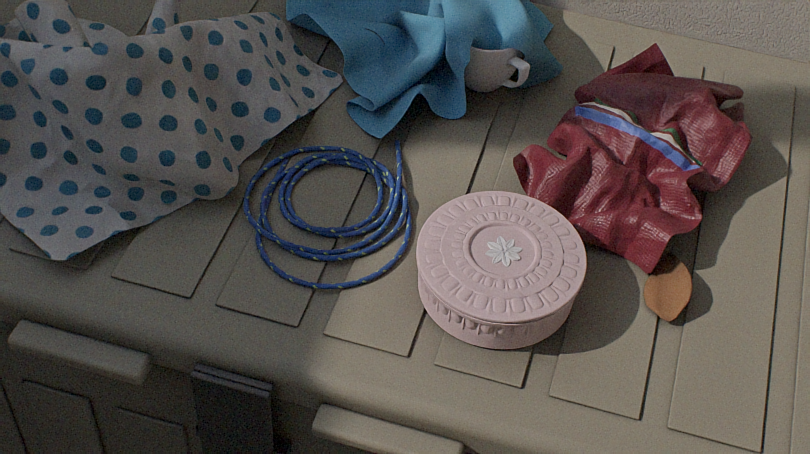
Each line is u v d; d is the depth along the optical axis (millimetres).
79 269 827
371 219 866
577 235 816
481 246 802
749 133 900
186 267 829
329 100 957
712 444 755
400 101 938
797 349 811
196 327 797
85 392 892
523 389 776
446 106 955
